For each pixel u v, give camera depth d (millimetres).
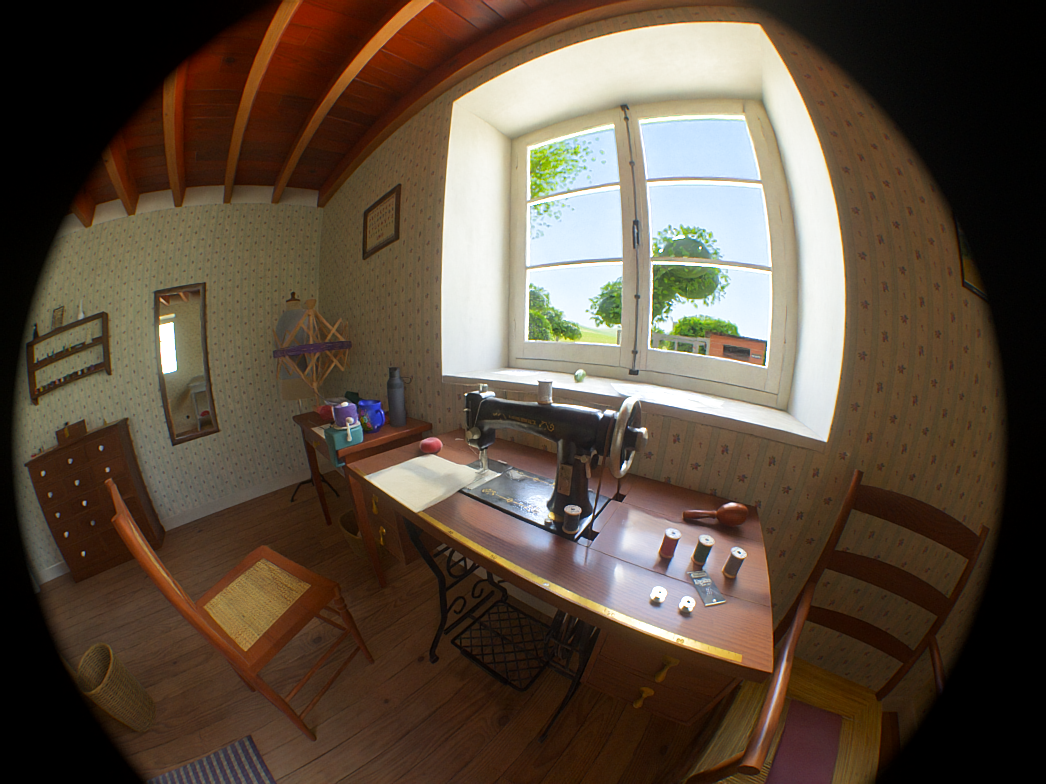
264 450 1866
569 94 658
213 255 1108
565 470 512
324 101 559
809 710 232
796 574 495
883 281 210
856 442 357
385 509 713
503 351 1434
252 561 688
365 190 1237
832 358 399
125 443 777
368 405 1039
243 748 310
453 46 470
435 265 1032
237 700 468
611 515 549
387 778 422
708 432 615
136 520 815
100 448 556
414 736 583
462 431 1062
